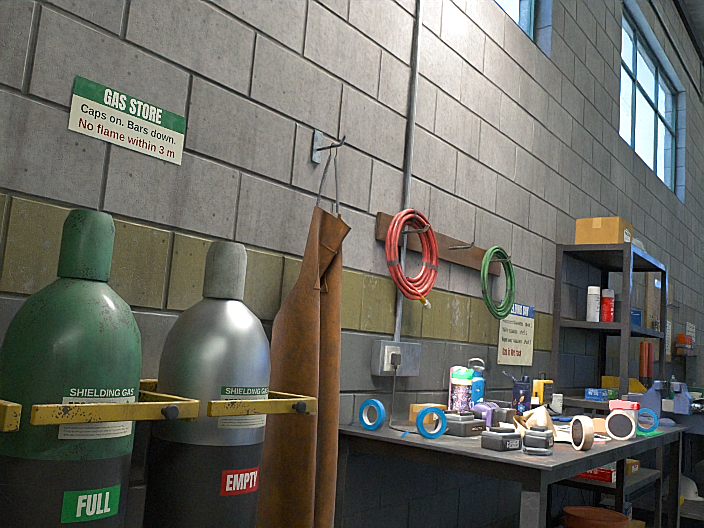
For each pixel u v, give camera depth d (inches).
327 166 78.31
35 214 52.99
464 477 111.25
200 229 66.53
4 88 51.21
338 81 84.74
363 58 89.18
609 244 139.94
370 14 90.57
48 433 42.88
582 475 141.67
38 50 53.23
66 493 42.91
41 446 42.73
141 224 61.13
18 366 43.63
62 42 54.89
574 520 119.29
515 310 128.17
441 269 105.53
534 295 136.53
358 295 87.67
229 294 58.18
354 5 87.66
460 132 111.26
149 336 61.55
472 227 114.44
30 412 42.97
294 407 57.27
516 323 128.50
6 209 51.28
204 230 66.94
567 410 121.76
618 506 131.20
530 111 135.80
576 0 160.53
